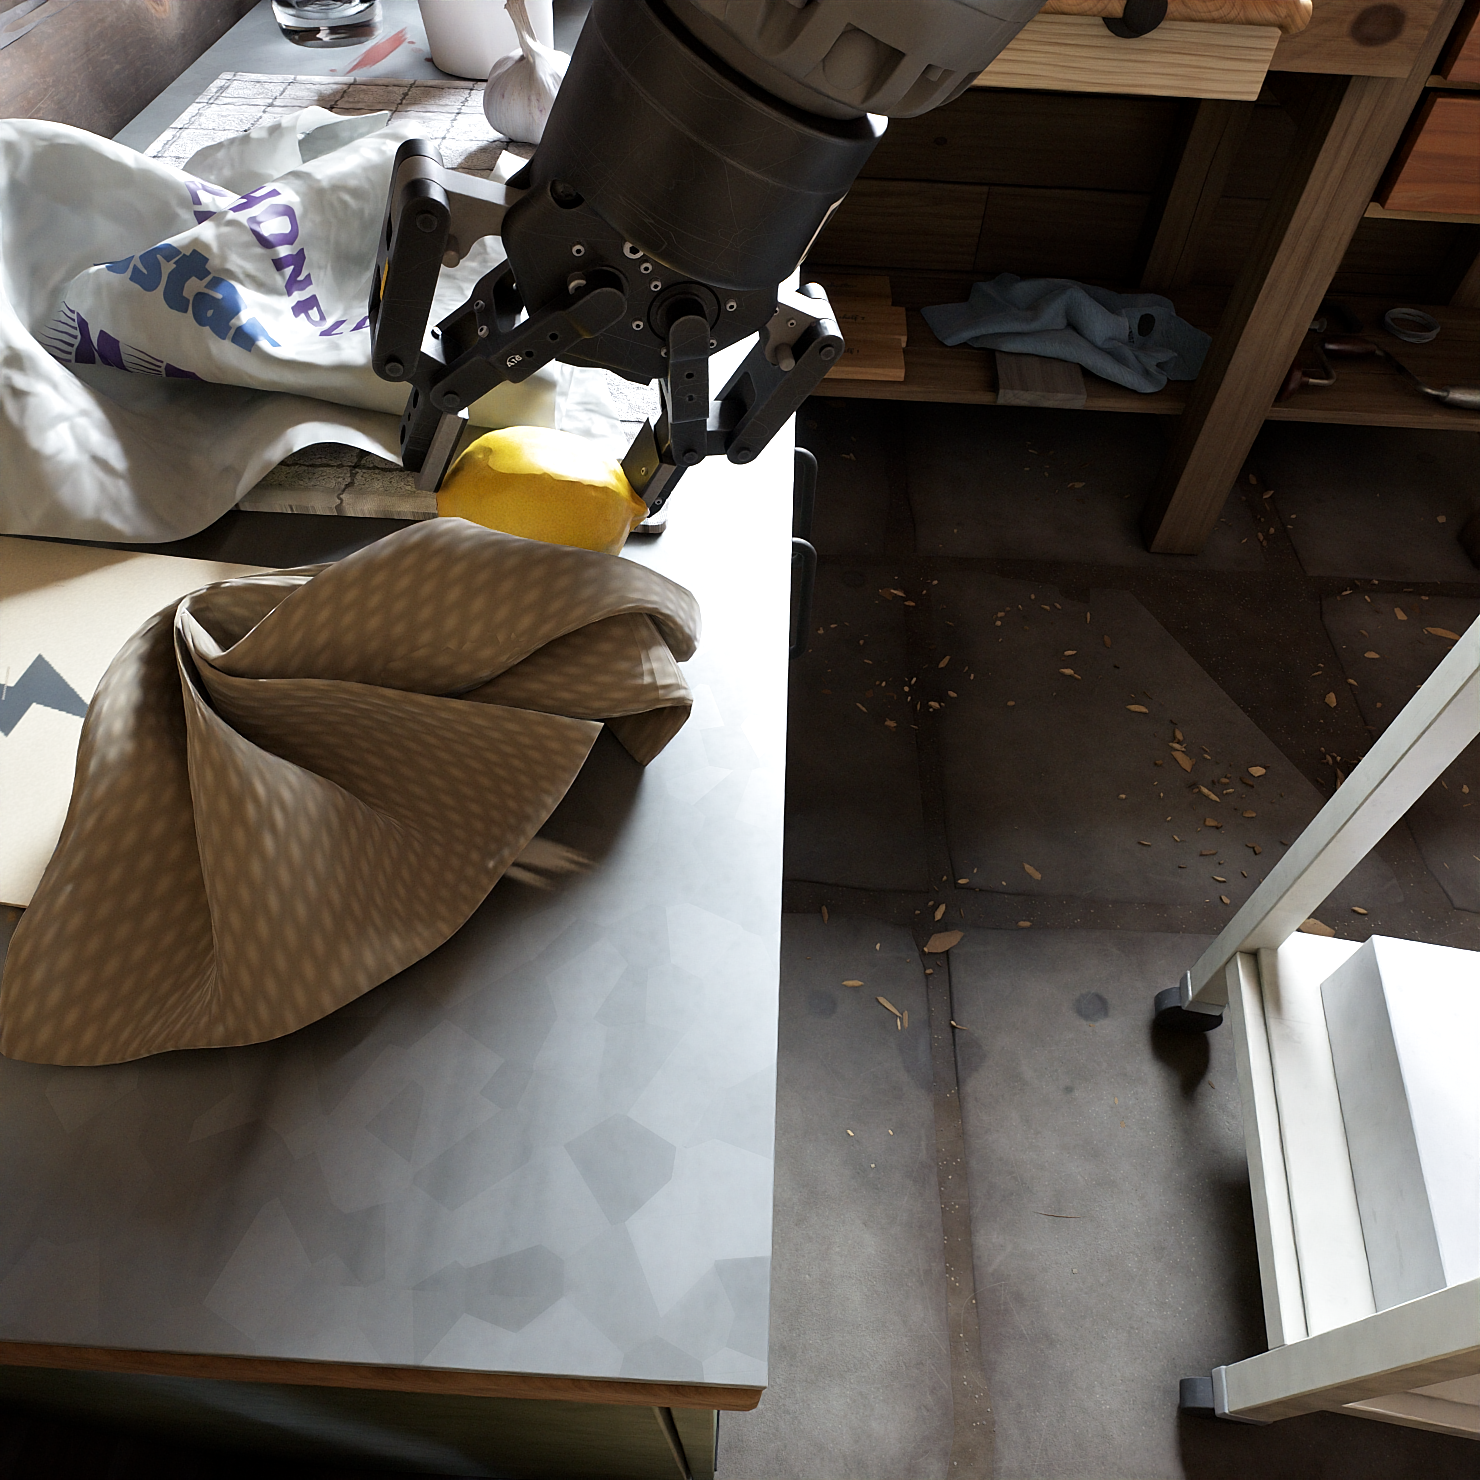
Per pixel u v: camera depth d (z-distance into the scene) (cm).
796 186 24.1
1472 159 116.6
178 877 27.6
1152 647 154.0
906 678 148.1
